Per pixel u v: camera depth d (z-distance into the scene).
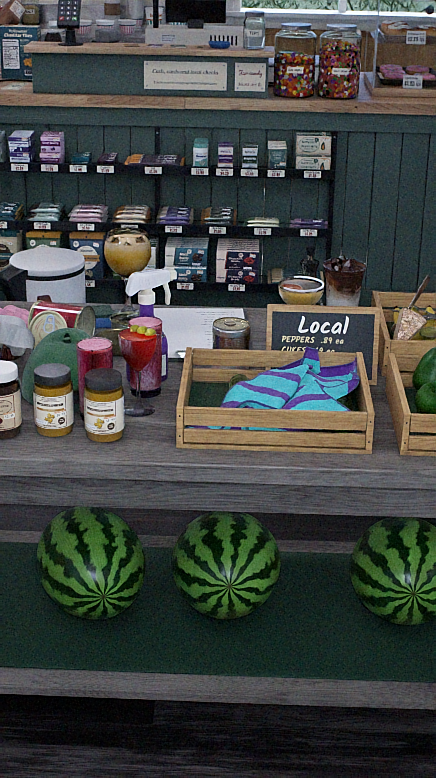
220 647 2.442
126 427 2.121
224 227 4.251
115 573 2.415
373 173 4.350
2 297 4.585
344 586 2.660
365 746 2.438
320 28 6.306
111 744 2.430
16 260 4.030
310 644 2.456
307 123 4.273
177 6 4.404
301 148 4.204
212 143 4.327
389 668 2.385
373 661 2.406
